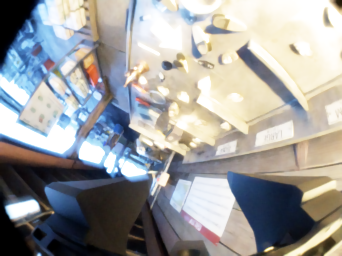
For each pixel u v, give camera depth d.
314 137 0.311
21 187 0.548
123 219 0.062
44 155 1.242
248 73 0.430
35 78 2.094
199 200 0.851
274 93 0.448
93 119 2.727
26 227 0.286
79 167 2.716
